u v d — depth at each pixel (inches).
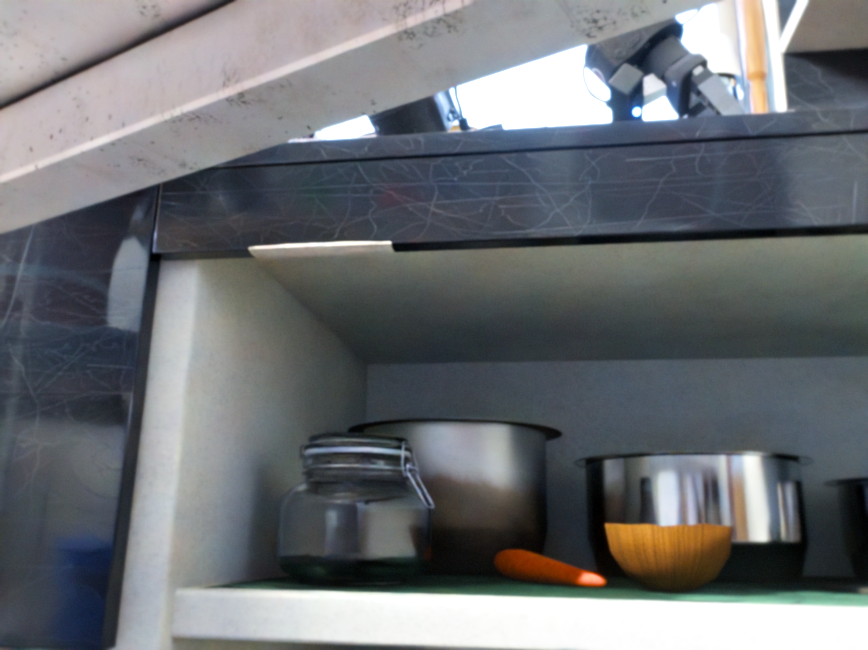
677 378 43.84
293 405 33.45
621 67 33.00
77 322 23.91
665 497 32.31
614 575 34.05
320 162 24.08
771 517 31.83
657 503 32.43
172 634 22.51
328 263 29.56
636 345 41.11
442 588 24.82
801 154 21.81
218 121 10.69
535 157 23.02
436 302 34.23
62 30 11.24
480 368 45.71
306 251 23.61
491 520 33.56
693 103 34.99
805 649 19.93
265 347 30.37
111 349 23.49
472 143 23.37
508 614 21.24
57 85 12.33
